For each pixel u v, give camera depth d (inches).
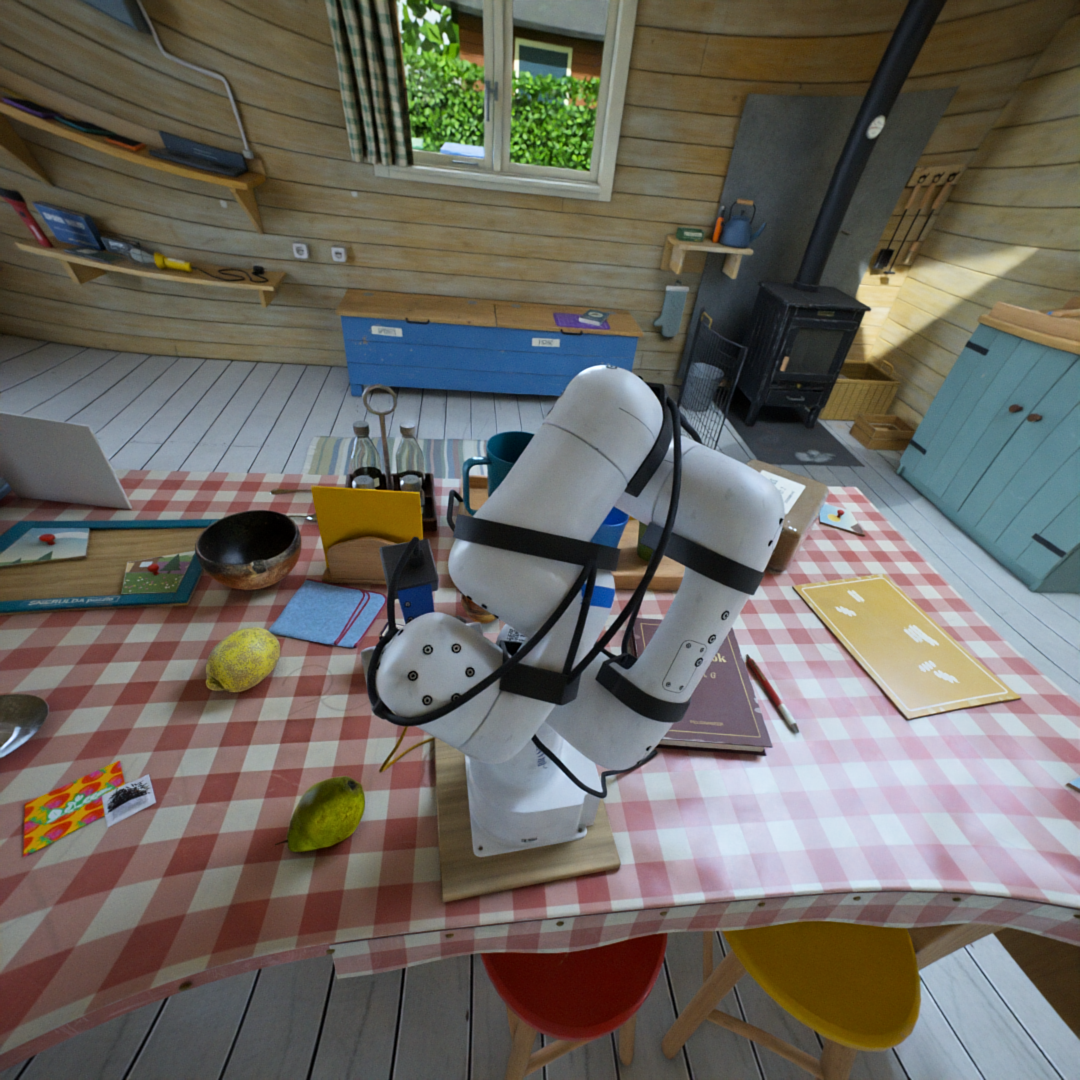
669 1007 46.23
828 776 29.94
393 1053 43.00
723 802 28.19
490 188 115.35
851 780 29.90
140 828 24.83
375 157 105.92
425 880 24.13
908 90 116.92
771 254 129.36
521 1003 30.95
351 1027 43.71
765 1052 45.37
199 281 111.20
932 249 131.06
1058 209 109.70
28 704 28.45
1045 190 112.11
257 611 34.64
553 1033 30.44
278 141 108.29
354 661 32.46
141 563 36.25
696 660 17.20
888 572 44.32
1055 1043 50.31
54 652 31.21
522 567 14.92
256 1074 42.37
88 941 22.32
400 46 98.98
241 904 22.95
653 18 104.67
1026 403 94.49
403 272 123.75
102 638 32.08
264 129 107.29
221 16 100.75
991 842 28.40
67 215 110.83
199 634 32.88
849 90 114.90
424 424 117.36
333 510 34.84
